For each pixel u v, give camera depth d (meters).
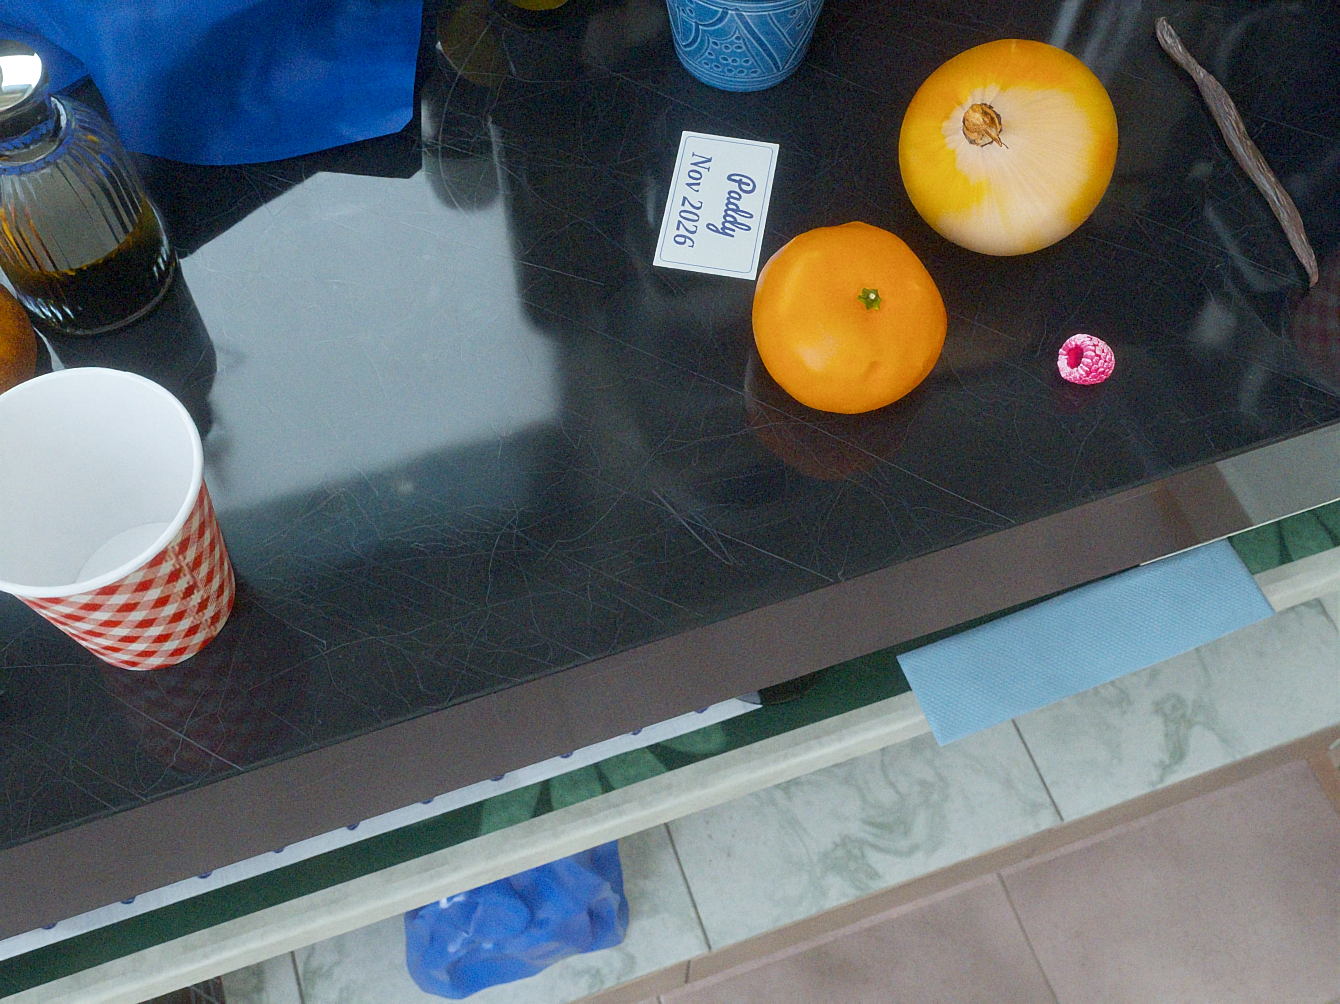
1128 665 0.841
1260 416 0.524
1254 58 0.613
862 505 0.503
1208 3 0.629
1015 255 0.558
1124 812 1.189
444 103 0.591
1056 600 0.859
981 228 0.518
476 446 0.511
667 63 0.605
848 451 0.513
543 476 0.506
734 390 0.525
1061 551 0.546
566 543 0.493
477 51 0.606
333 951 1.074
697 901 1.097
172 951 0.753
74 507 0.465
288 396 0.520
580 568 0.489
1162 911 1.209
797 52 0.586
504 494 0.502
